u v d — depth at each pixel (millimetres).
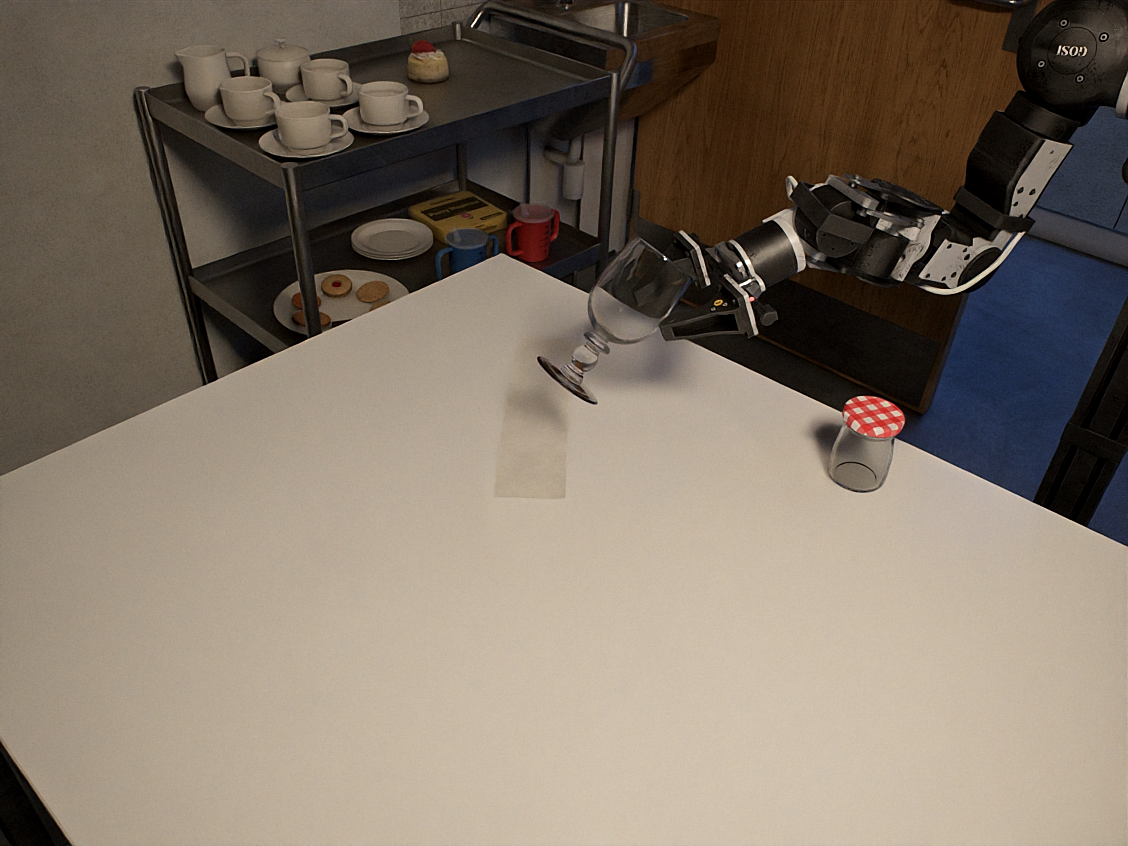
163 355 1897
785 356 2608
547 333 1115
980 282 996
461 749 661
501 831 613
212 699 688
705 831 618
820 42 2165
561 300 1179
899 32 2028
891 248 903
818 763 661
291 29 1779
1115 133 2924
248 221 1899
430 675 711
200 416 963
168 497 863
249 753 653
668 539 839
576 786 641
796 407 1008
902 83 2070
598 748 665
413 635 742
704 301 2757
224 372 2024
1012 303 2894
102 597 764
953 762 665
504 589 784
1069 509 1065
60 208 1621
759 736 677
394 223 1993
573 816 623
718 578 802
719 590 791
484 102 1671
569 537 837
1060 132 894
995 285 2986
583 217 2680
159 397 1934
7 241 1582
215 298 1724
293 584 781
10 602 756
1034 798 644
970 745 677
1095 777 659
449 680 708
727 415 993
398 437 945
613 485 896
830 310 2456
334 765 648
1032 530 863
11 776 1209
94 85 1571
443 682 707
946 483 914
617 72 1726
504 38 1902
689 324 839
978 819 631
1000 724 692
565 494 881
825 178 2304
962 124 2015
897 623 768
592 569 806
